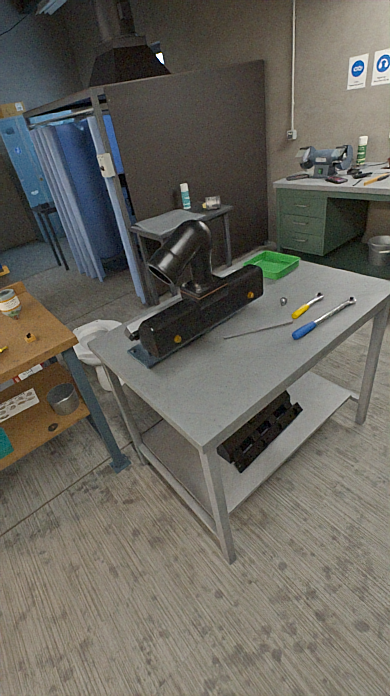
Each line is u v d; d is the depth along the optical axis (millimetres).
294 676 1119
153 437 1789
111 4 2667
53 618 1368
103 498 1761
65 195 3641
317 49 2832
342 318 1253
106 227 4508
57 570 1514
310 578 1329
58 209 3943
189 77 2765
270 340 1221
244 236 3854
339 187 2491
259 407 1017
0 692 1213
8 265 5260
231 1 3192
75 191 3622
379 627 1180
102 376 2397
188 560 1455
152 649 1237
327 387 1863
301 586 1313
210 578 1387
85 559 1531
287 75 3118
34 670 1246
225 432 949
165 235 2606
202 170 3175
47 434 1596
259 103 3294
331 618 1221
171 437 1769
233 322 1357
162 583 1402
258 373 1092
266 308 1399
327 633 1190
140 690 1155
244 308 1428
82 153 3991
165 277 1002
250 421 1598
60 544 1606
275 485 1659
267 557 1413
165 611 1323
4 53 5047
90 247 3818
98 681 1191
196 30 3623
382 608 1219
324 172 2720
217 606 1307
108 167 2604
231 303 1140
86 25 4984
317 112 3069
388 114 2666
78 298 3824
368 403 1774
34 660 1269
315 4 2694
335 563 1355
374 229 3171
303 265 1658
